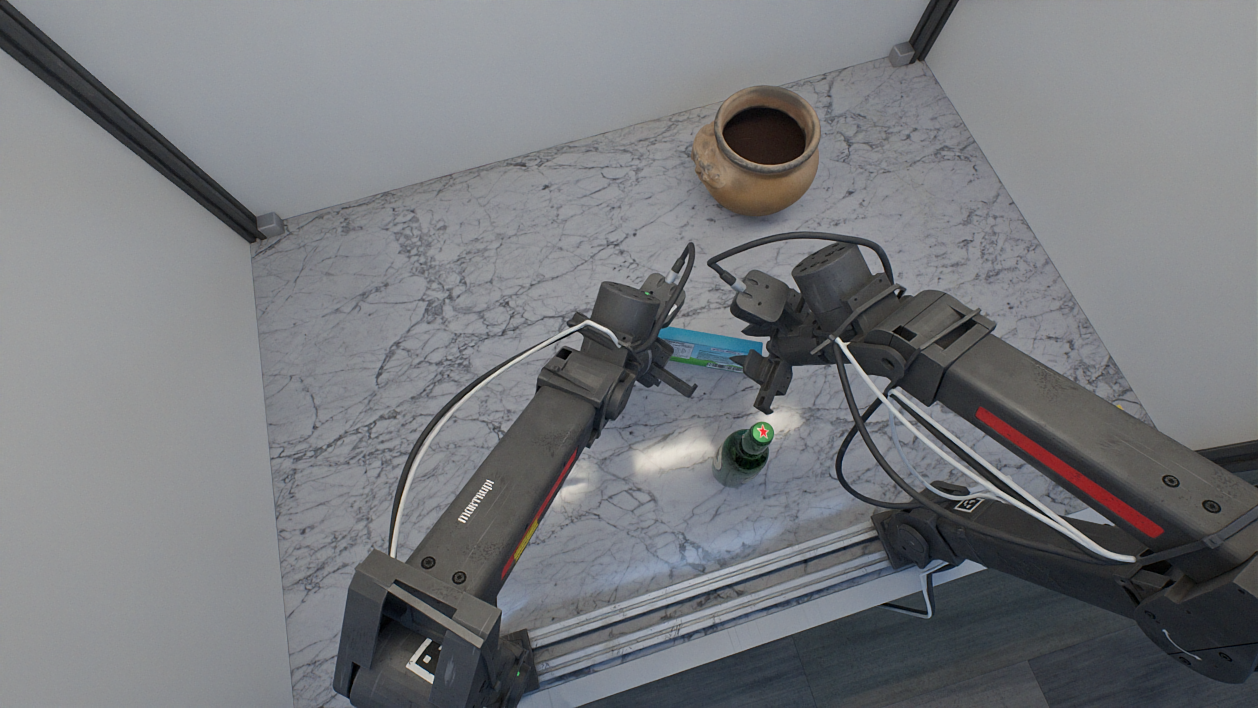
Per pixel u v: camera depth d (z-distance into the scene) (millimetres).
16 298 500
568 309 861
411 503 774
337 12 651
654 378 658
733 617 697
